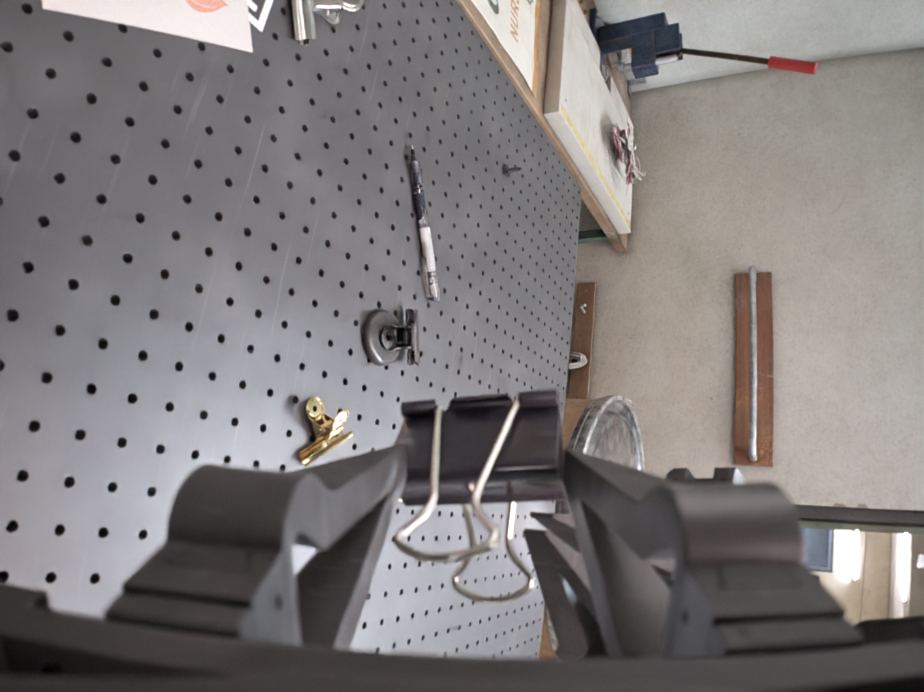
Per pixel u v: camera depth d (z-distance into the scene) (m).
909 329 1.323
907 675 0.056
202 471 0.089
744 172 1.653
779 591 0.072
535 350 0.814
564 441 1.004
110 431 0.295
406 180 0.547
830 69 1.594
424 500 0.174
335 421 0.415
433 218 0.588
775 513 0.082
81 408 0.282
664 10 1.550
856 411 1.341
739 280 1.561
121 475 0.300
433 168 0.590
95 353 0.289
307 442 0.428
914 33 1.423
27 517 0.253
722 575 0.077
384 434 0.510
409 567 0.538
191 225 0.344
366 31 0.495
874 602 7.909
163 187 0.326
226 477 0.088
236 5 0.368
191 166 0.343
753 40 1.597
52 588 0.260
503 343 0.724
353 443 0.474
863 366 1.359
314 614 0.110
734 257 1.603
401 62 0.542
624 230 1.633
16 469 0.250
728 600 0.071
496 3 0.982
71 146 0.276
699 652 0.071
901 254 1.376
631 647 0.104
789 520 0.081
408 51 0.552
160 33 0.320
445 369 0.603
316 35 0.439
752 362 1.395
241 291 0.378
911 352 1.308
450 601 0.601
